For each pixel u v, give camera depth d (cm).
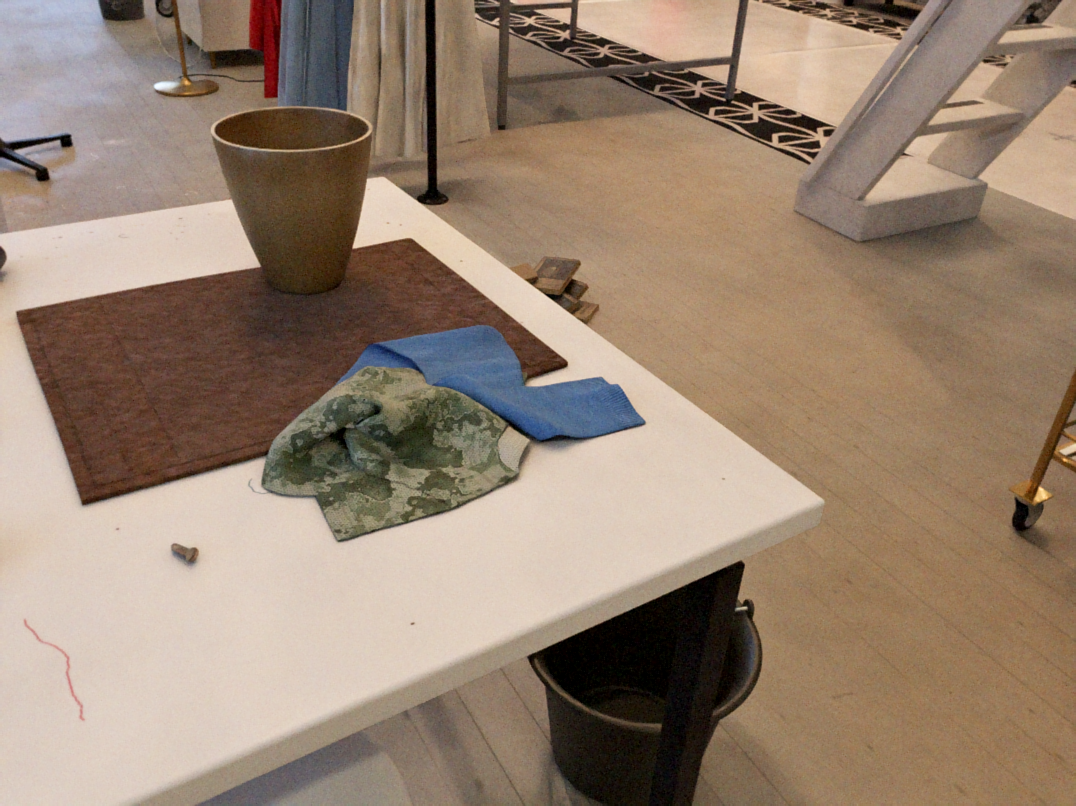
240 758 50.0
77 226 107.4
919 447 210.7
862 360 243.6
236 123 92.2
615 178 354.2
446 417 74.8
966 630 163.2
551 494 70.0
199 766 49.1
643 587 63.1
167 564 61.7
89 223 108.3
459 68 316.0
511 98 442.9
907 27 648.6
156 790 47.9
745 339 250.1
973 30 258.6
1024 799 135.2
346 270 100.0
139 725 51.0
